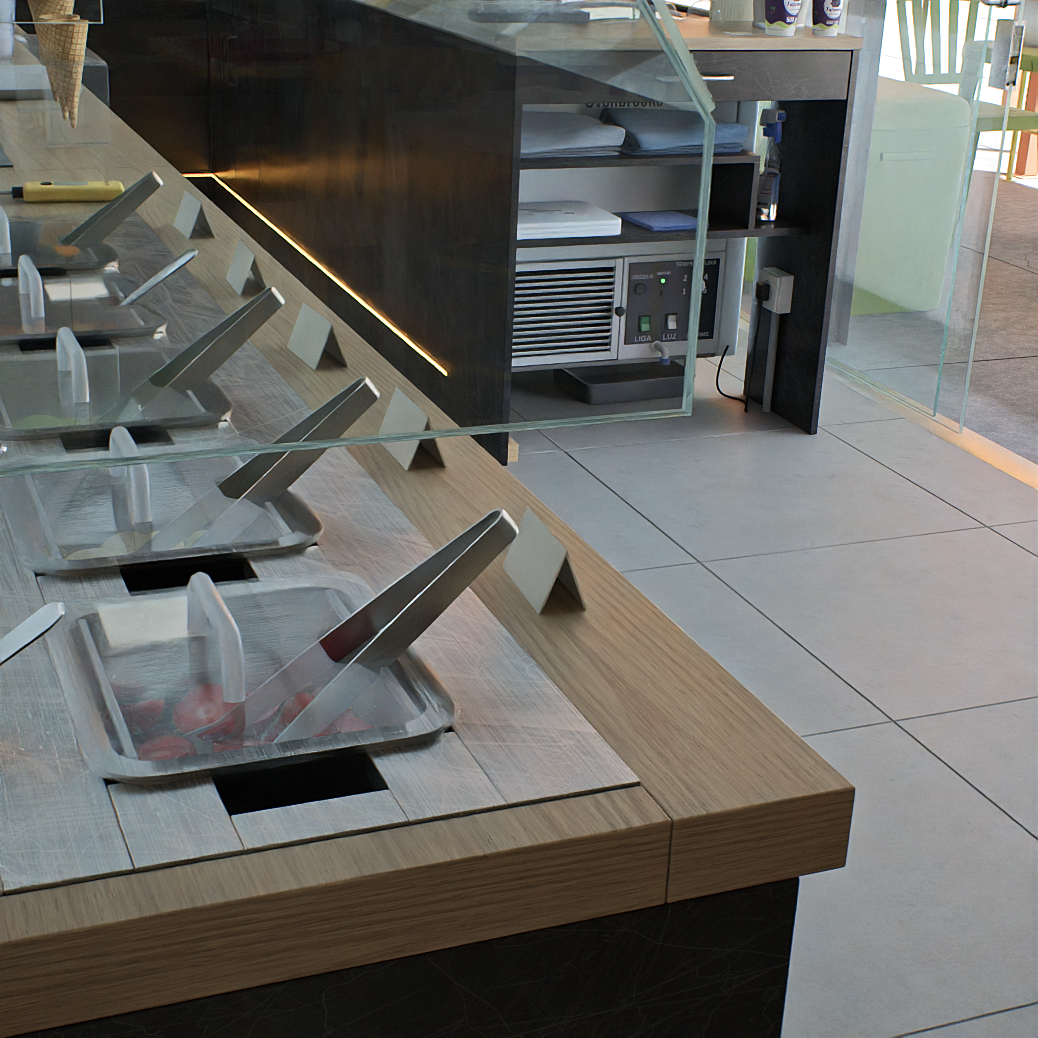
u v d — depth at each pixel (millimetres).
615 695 783
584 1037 709
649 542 3336
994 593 3175
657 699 781
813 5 3657
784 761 732
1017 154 7393
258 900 624
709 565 3242
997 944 2147
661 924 702
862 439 3979
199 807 676
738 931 720
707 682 799
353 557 915
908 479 3738
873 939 2145
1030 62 5275
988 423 4132
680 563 3245
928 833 2384
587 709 769
